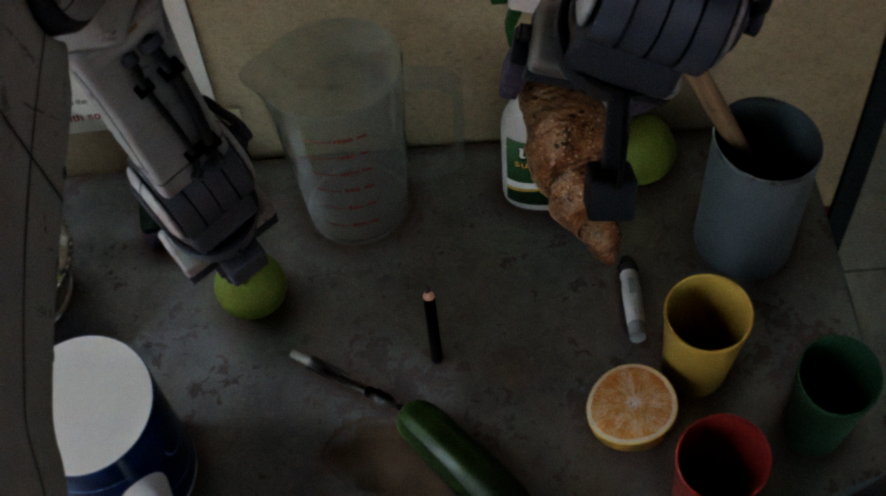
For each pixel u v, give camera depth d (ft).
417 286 3.164
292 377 2.997
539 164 2.120
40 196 1.087
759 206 2.809
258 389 2.978
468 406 2.903
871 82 3.324
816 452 2.685
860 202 6.420
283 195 3.420
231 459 2.843
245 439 2.880
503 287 3.141
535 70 1.754
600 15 1.323
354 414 2.911
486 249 3.231
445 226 3.296
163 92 1.650
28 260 1.046
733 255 3.019
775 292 3.057
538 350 2.999
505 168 3.203
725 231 2.966
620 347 2.984
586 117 2.102
